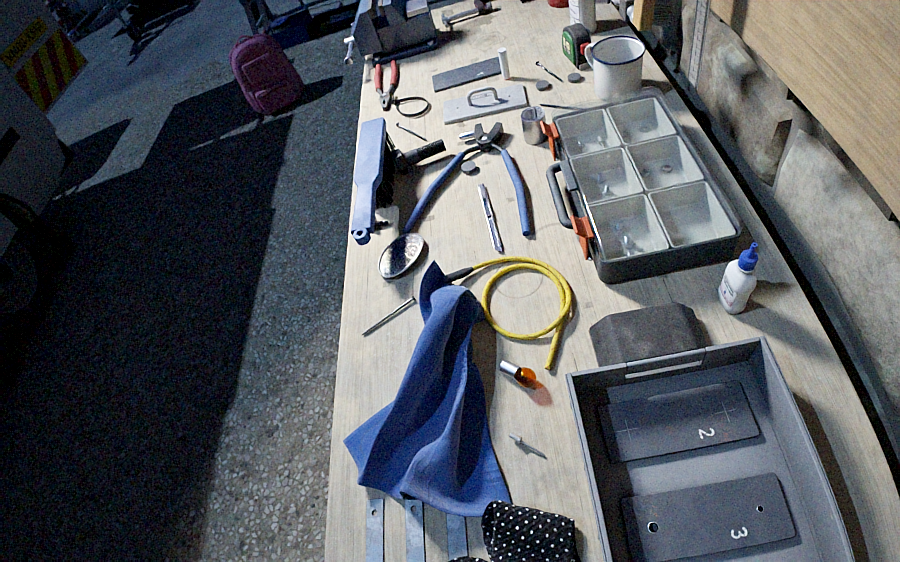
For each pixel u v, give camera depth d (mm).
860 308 505
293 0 4041
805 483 375
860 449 396
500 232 670
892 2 234
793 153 579
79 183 3090
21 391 2000
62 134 3827
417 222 725
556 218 658
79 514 1531
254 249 2118
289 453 1485
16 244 2168
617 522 415
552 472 467
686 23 800
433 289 618
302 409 1568
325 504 1359
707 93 795
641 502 414
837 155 489
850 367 541
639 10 548
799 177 577
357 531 480
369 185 695
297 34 3304
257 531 1356
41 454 1742
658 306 504
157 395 1765
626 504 416
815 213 558
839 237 518
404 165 773
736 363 469
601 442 460
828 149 525
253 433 1561
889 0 237
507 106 828
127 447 1655
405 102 933
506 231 668
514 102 829
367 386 579
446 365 552
